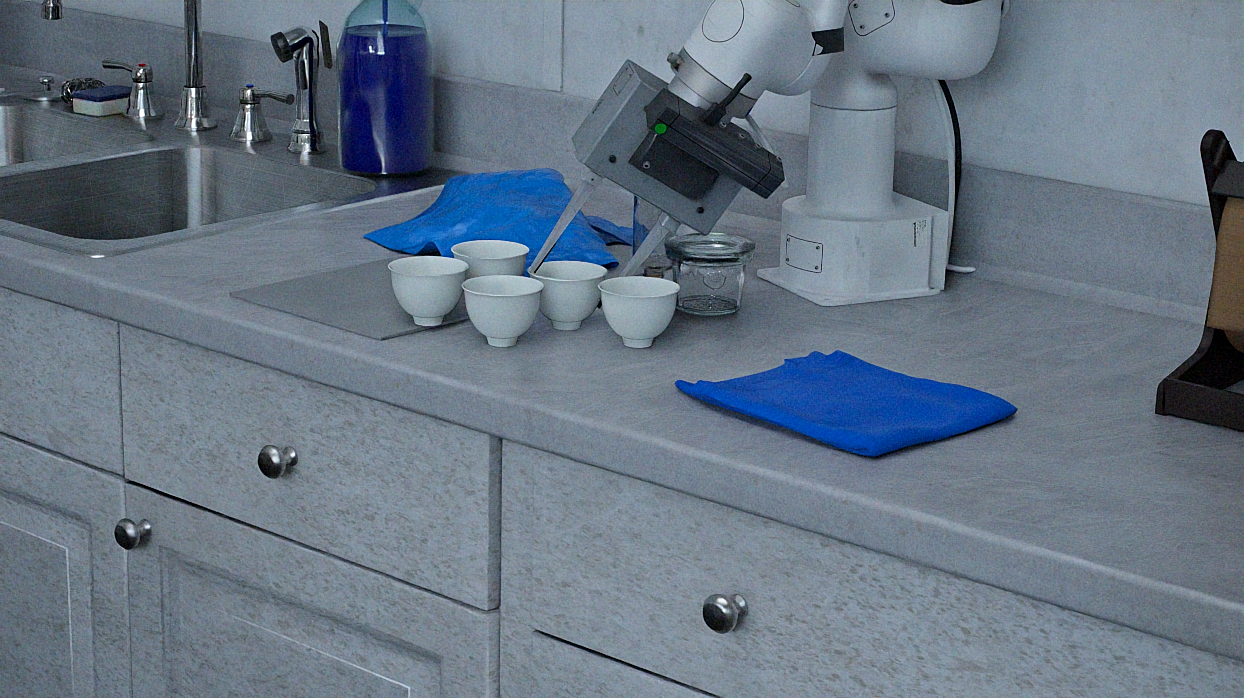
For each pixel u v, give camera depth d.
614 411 1.844
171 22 3.057
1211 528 1.620
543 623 1.931
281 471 2.076
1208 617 1.500
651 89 1.962
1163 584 1.520
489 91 2.678
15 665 2.461
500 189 2.378
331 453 2.064
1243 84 2.101
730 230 2.452
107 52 3.120
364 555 2.062
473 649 1.993
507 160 2.681
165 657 2.288
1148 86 2.163
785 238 2.213
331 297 2.142
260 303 2.123
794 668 1.765
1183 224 2.142
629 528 1.848
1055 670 1.612
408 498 2.010
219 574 2.212
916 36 2.109
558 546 1.903
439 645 2.020
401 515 2.020
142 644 2.305
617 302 1.992
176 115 2.985
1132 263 2.184
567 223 2.028
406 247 2.327
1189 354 2.039
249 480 2.146
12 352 2.354
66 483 2.337
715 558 1.795
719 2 1.965
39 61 3.222
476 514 1.959
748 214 2.468
